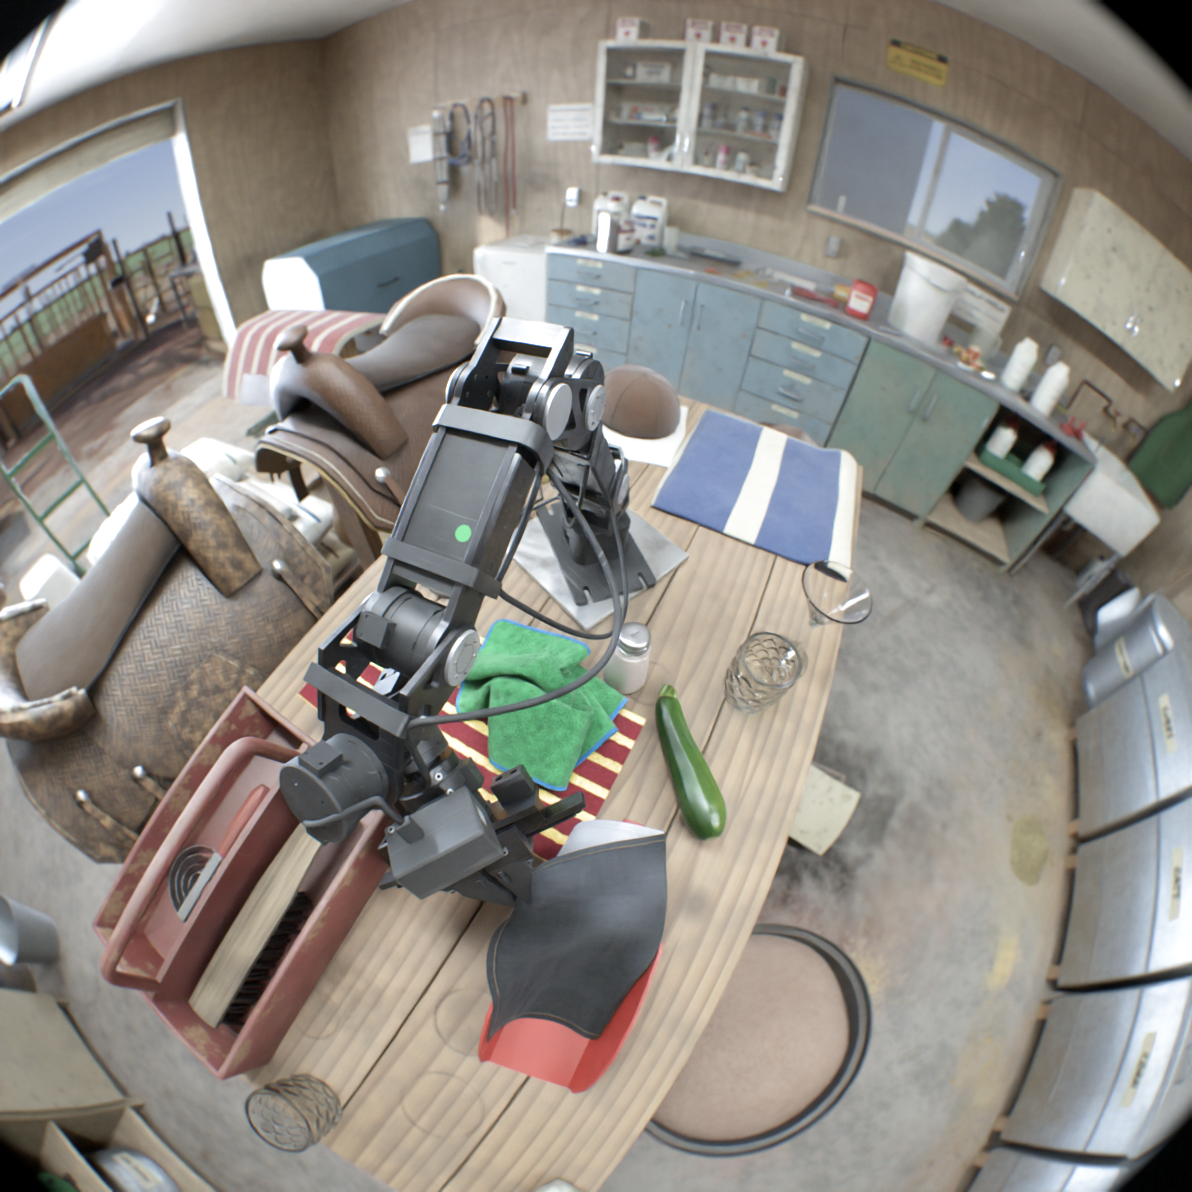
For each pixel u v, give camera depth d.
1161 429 1.126
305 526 1.395
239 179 1.824
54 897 0.786
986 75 0.570
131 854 0.324
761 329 1.828
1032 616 1.826
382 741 0.278
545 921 0.353
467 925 0.429
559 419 0.313
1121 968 0.486
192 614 0.569
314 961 0.343
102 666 0.452
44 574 0.939
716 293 1.796
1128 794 0.882
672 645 0.649
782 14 0.829
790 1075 0.600
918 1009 0.864
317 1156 0.536
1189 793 0.587
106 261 2.893
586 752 0.534
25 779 0.337
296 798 0.253
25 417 2.938
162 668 0.525
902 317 1.599
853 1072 0.569
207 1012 0.258
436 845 0.252
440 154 2.082
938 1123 0.556
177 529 0.527
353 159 2.301
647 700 0.598
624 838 0.426
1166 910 0.439
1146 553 1.530
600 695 0.575
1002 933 0.962
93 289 2.987
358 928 0.407
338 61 1.545
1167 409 1.058
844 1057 0.618
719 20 0.980
